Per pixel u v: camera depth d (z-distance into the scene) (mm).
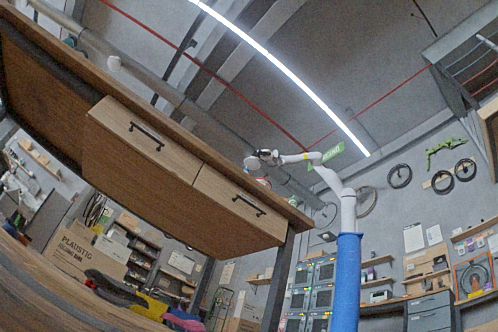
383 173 3730
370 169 4048
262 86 3926
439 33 2204
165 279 5919
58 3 3115
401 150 3529
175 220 1019
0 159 1828
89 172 939
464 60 2266
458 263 1612
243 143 3992
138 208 1049
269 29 2855
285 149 4860
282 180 4315
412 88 3045
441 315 1303
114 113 701
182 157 801
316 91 3710
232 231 943
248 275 5358
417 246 2429
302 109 4052
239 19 3113
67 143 1054
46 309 682
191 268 6550
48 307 737
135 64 3281
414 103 3214
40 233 2993
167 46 3715
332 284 2820
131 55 3984
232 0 2896
